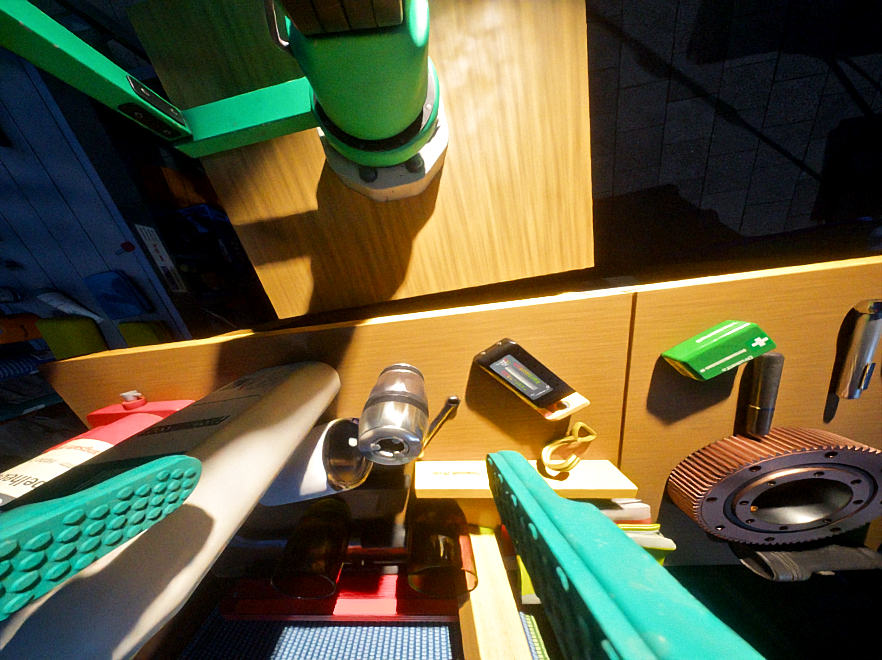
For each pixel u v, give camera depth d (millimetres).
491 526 322
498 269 362
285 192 337
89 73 169
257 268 377
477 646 215
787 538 263
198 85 299
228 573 391
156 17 279
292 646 304
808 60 681
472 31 272
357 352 238
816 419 243
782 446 228
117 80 182
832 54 676
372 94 182
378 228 349
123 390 268
